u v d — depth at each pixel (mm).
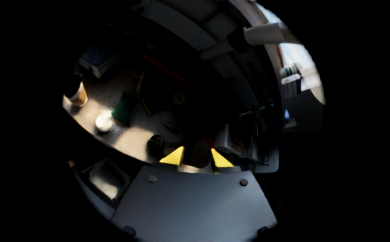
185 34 342
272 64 213
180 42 409
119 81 231
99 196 118
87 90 140
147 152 259
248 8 126
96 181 347
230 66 463
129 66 260
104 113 186
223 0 89
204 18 252
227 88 651
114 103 214
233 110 309
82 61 79
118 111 201
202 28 300
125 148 215
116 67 221
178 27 305
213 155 96
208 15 232
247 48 161
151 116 297
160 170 54
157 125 305
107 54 127
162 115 326
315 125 466
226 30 299
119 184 509
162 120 322
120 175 610
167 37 382
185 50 456
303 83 321
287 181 1742
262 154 678
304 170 1396
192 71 474
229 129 418
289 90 310
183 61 474
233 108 309
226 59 430
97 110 169
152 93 315
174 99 365
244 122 904
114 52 146
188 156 141
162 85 351
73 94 64
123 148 211
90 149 515
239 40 150
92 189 111
